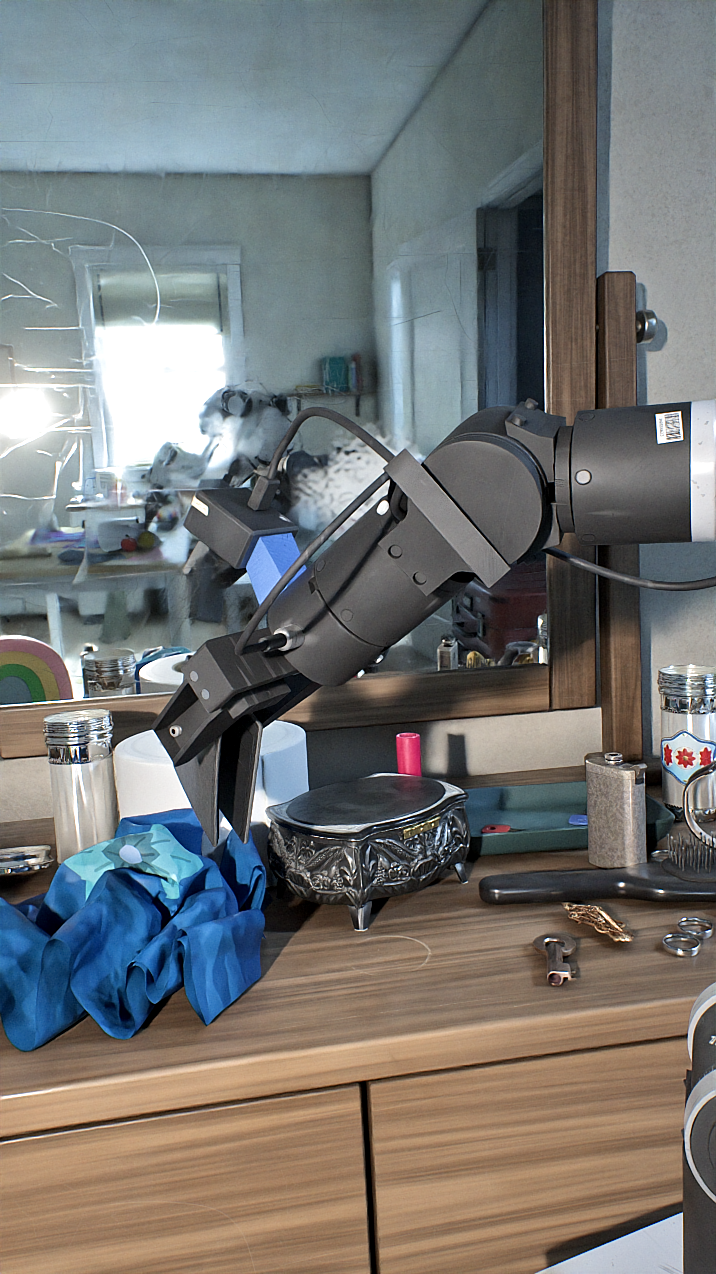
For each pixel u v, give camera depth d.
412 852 0.671
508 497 0.393
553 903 0.682
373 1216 0.553
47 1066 0.510
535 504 0.391
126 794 0.741
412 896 0.707
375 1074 0.520
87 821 0.768
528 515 0.393
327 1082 0.516
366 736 1.020
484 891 0.680
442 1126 0.541
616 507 0.389
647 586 0.453
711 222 1.018
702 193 1.013
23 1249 0.509
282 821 0.677
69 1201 0.510
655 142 0.999
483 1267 0.555
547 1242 0.560
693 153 1.007
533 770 1.027
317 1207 0.534
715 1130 0.389
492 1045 0.529
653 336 0.942
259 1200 0.528
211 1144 0.520
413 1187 0.542
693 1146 0.394
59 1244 0.512
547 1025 0.534
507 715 1.043
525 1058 0.548
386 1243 0.543
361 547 0.440
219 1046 0.520
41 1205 0.508
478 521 0.401
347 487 0.921
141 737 0.800
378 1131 0.535
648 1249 0.501
